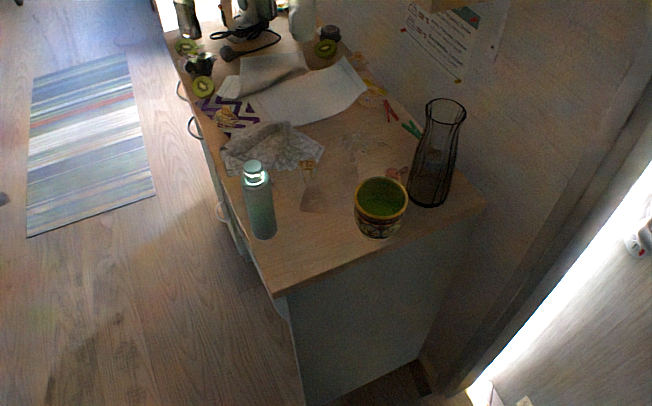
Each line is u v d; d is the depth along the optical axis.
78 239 1.852
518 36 0.650
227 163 0.895
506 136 0.758
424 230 0.811
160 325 1.605
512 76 0.693
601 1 0.498
